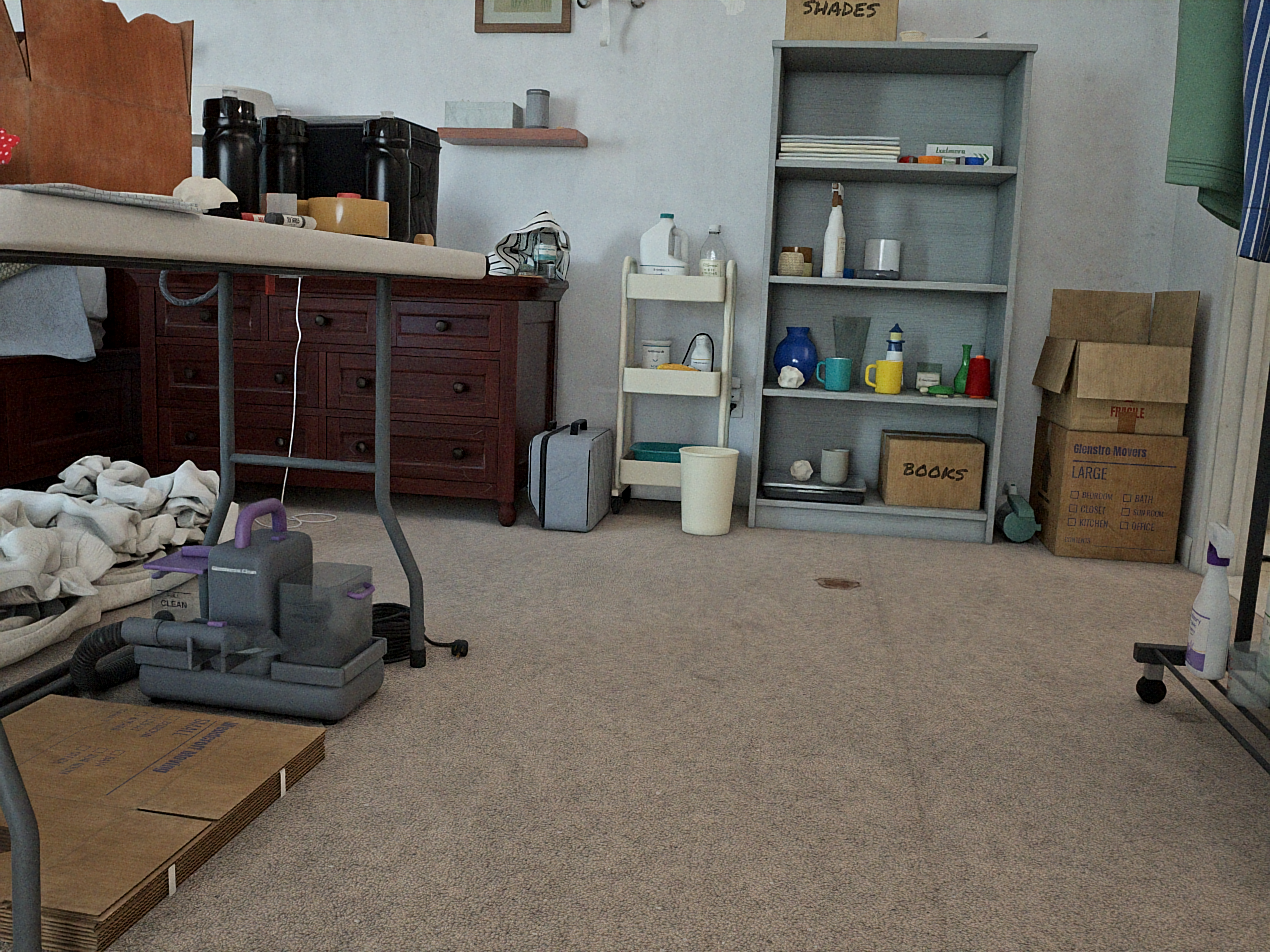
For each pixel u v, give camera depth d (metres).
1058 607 2.589
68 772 1.403
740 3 3.496
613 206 3.654
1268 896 1.303
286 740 1.541
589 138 3.634
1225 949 1.188
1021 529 3.279
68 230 0.891
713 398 3.694
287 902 1.216
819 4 3.173
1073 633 2.380
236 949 1.124
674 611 2.433
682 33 3.538
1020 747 1.741
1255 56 1.329
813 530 3.360
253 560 1.699
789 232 3.546
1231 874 1.354
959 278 3.483
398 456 3.265
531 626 2.280
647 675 2.013
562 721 1.778
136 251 0.986
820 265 3.546
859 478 3.556
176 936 1.140
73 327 3.429
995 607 2.568
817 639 2.270
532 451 3.180
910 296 3.515
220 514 2.010
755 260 3.606
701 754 1.671
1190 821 1.498
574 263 3.702
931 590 2.702
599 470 3.286
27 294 3.299
